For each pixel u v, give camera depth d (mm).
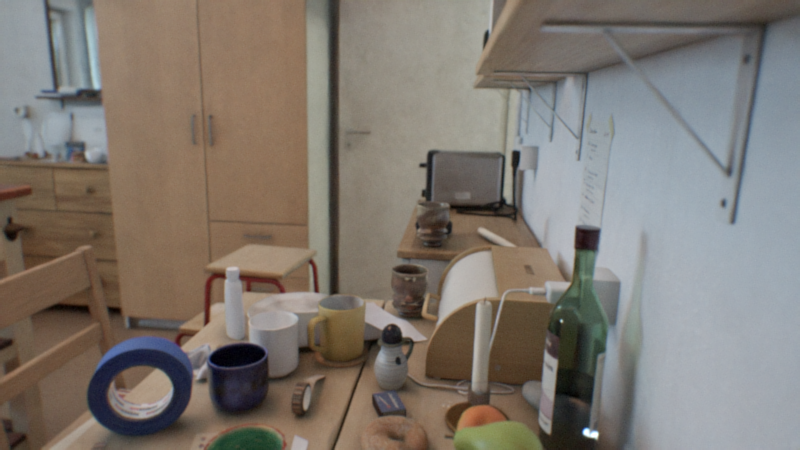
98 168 2715
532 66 850
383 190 2882
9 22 3077
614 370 733
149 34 2422
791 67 377
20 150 3239
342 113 2816
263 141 2474
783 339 372
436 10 2660
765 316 394
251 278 1676
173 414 712
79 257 1235
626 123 732
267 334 830
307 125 2458
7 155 3254
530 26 449
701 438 481
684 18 393
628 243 701
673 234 562
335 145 3038
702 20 399
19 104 3177
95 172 2726
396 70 2741
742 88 431
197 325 1819
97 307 1277
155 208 2599
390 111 2788
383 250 2954
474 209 1732
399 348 824
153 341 706
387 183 2871
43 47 3088
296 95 2413
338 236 3151
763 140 407
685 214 535
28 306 1081
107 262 2827
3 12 3068
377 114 2798
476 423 594
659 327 587
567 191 1082
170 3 2383
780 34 392
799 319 356
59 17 3029
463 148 2791
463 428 547
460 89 2729
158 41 2424
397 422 705
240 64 2409
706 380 477
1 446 985
